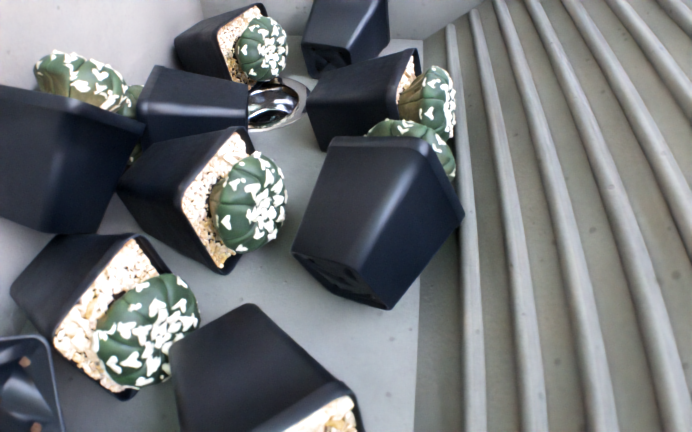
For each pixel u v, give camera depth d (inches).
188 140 10.51
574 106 9.80
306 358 6.80
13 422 5.32
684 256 6.40
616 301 6.86
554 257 8.24
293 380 6.43
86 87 8.45
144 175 9.96
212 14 18.31
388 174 8.57
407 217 8.65
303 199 12.25
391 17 17.57
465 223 10.16
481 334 8.33
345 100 11.48
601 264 7.44
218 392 6.48
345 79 12.20
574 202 8.61
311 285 10.41
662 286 6.42
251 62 14.09
